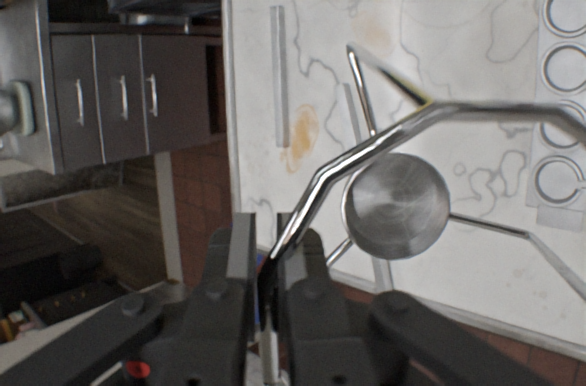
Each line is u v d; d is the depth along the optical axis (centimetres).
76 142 154.1
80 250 354.6
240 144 78.2
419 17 51.4
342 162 10.7
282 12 65.1
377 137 10.6
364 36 57.2
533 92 44.4
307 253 12.4
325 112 64.2
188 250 265.5
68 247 368.4
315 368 7.3
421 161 23.9
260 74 71.5
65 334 8.3
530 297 48.9
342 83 59.3
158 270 298.4
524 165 46.7
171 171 260.2
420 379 10.0
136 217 304.4
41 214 474.7
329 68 62.1
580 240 43.9
